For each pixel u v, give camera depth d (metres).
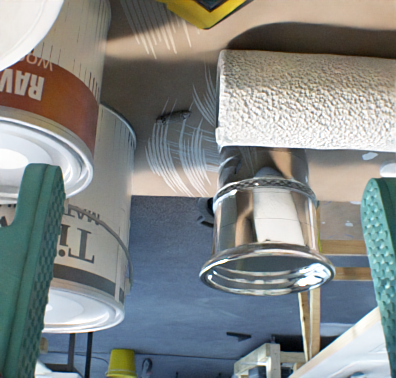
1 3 0.233
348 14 0.376
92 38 0.340
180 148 0.541
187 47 0.412
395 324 0.161
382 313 0.172
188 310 4.275
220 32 0.396
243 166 0.479
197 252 3.143
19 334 0.144
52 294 0.426
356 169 0.570
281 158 0.478
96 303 0.430
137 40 0.406
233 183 0.474
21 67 0.296
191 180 0.599
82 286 0.408
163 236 2.942
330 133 0.390
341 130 0.388
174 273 3.482
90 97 0.328
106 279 0.429
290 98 0.378
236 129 0.389
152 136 0.523
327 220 2.716
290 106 0.379
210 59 0.423
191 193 0.627
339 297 3.907
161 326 4.772
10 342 0.143
